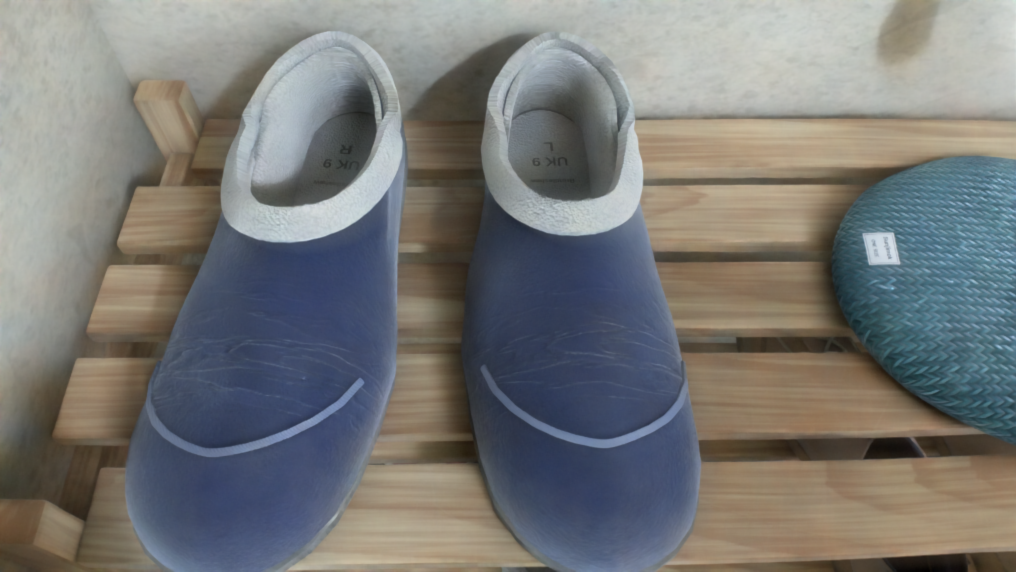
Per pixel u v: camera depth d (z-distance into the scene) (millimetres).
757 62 464
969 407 343
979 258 387
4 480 338
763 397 362
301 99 414
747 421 355
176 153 468
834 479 338
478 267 357
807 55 460
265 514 291
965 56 461
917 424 355
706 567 523
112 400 356
